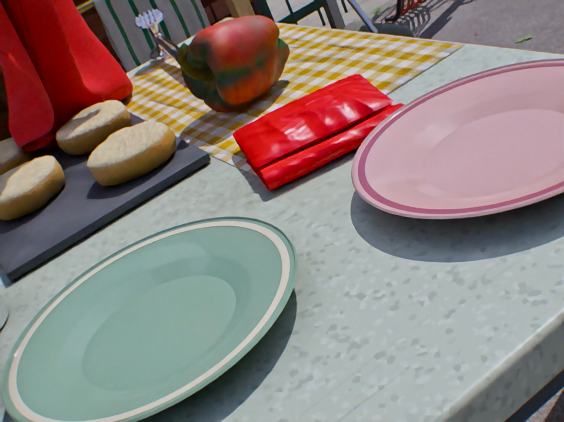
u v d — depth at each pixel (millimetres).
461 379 325
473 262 387
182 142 643
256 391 367
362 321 381
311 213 487
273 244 436
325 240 455
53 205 633
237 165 586
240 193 547
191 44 647
